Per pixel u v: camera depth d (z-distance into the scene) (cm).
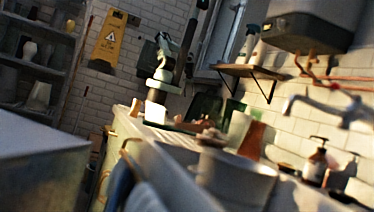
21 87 324.3
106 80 347.5
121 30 340.0
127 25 348.1
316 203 99.5
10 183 65.6
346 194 105.9
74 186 92.6
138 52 354.6
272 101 167.4
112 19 336.5
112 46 338.5
